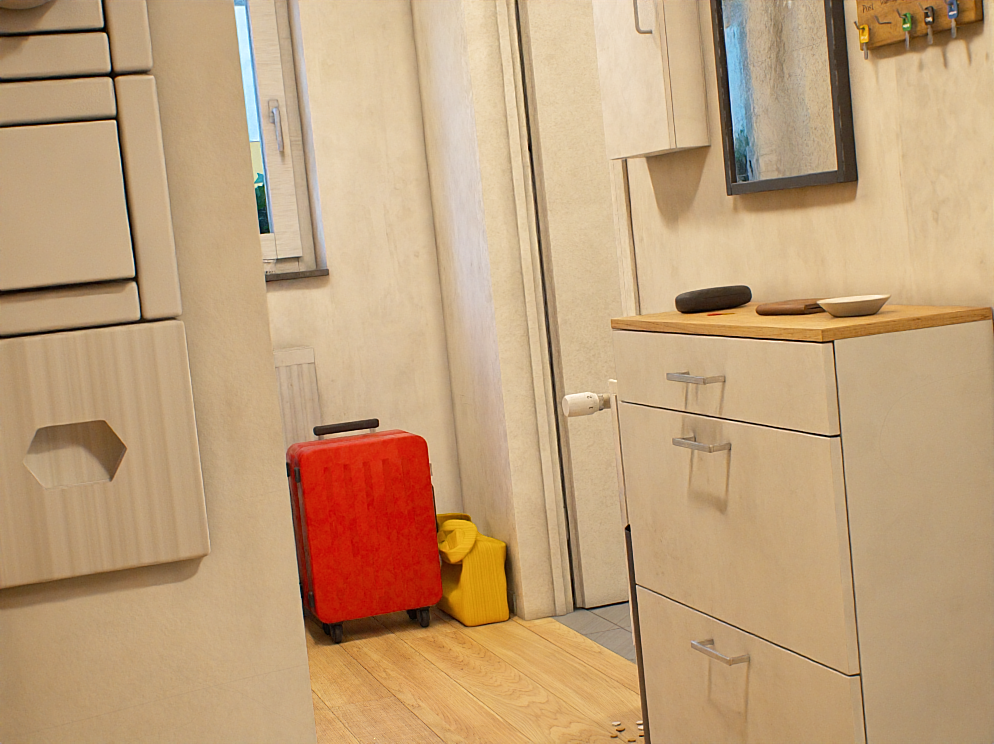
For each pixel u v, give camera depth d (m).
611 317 4.507
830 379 2.230
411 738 3.522
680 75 3.053
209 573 0.591
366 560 4.423
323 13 4.748
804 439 2.301
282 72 4.868
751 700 2.568
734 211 3.023
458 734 3.516
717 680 2.681
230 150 0.586
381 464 4.424
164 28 0.576
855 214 2.624
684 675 2.808
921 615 2.294
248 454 0.593
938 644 2.306
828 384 2.229
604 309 4.498
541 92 4.402
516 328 4.424
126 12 0.563
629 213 3.476
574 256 4.459
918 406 2.276
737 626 2.583
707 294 2.832
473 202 4.496
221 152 0.585
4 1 0.537
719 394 2.542
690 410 2.651
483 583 4.478
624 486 3.433
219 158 0.584
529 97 4.418
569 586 4.512
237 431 0.591
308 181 4.890
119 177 0.563
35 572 0.562
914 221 2.468
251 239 0.590
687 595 2.754
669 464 2.758
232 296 0.588
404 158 4.849
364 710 3.771
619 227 3.516
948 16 2.276
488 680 3.918
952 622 2.312
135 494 0.572
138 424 0.571
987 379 2.311
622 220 3.496
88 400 0.565
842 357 2.232
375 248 4.834
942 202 2.393
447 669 4.055
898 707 2.290
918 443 2.279
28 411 0.559
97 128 0.560
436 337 4.909
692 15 3.055
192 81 0.580
